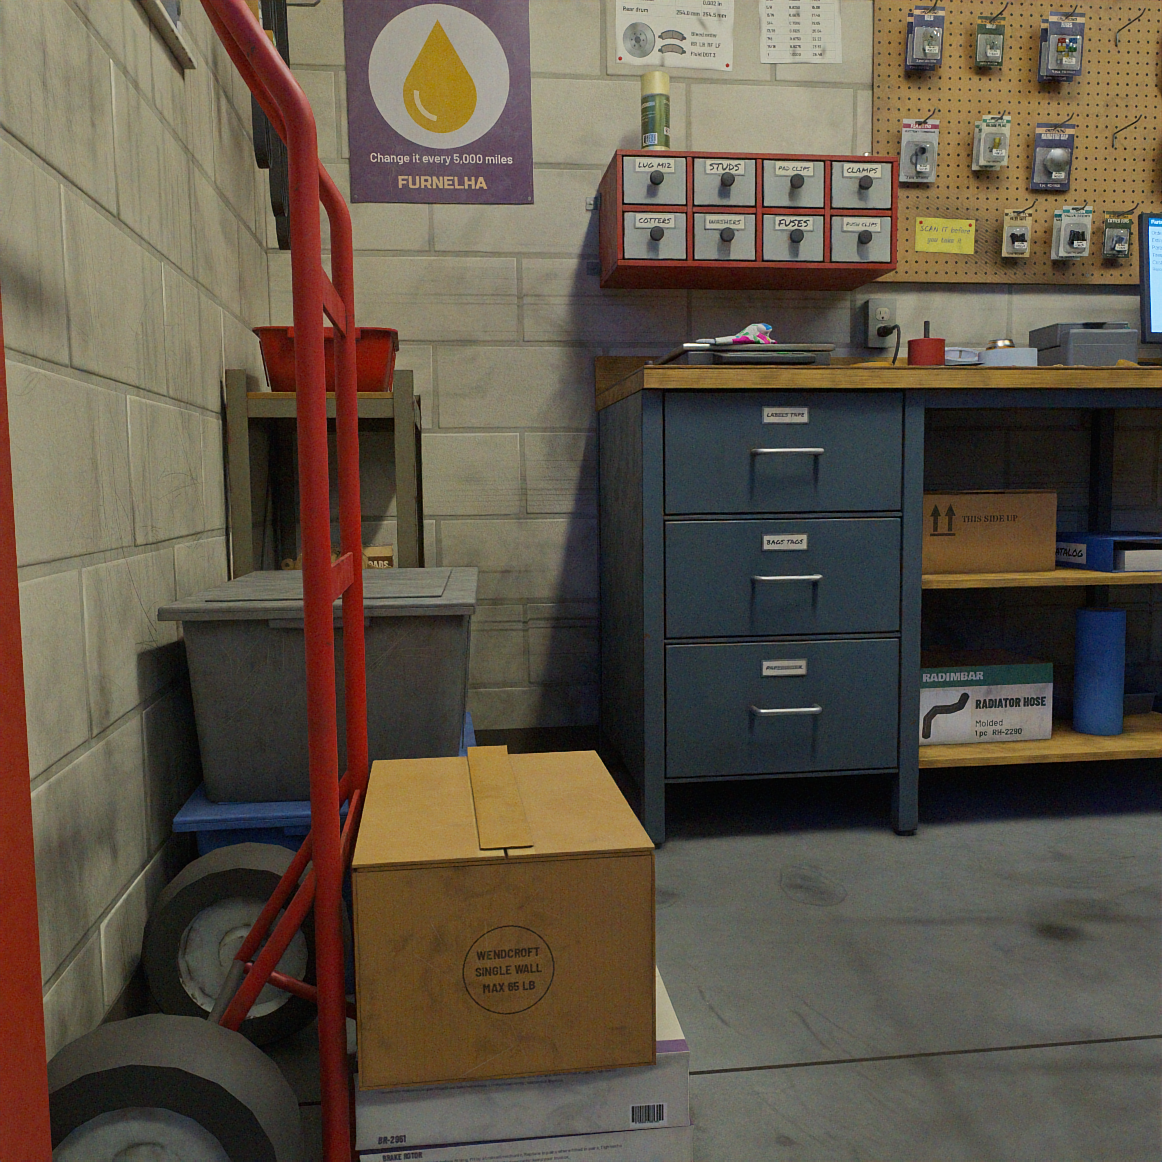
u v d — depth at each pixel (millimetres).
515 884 965
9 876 616
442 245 2509
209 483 1827
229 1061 882
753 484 2000
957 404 2037
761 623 2026
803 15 2561
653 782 2025
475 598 1457
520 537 2591
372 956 953
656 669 2007
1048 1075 1256
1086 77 2635
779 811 2270
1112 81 2644
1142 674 2823
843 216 2357
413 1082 969
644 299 2576
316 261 904
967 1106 1196
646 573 1988
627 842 992
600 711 2600
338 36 2439
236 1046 903
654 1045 997
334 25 2436
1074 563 2287
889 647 2061
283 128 1182
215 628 1402
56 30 1140
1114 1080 1244
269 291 2471
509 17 2477
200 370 1775
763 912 1740
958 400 2037
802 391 2053
